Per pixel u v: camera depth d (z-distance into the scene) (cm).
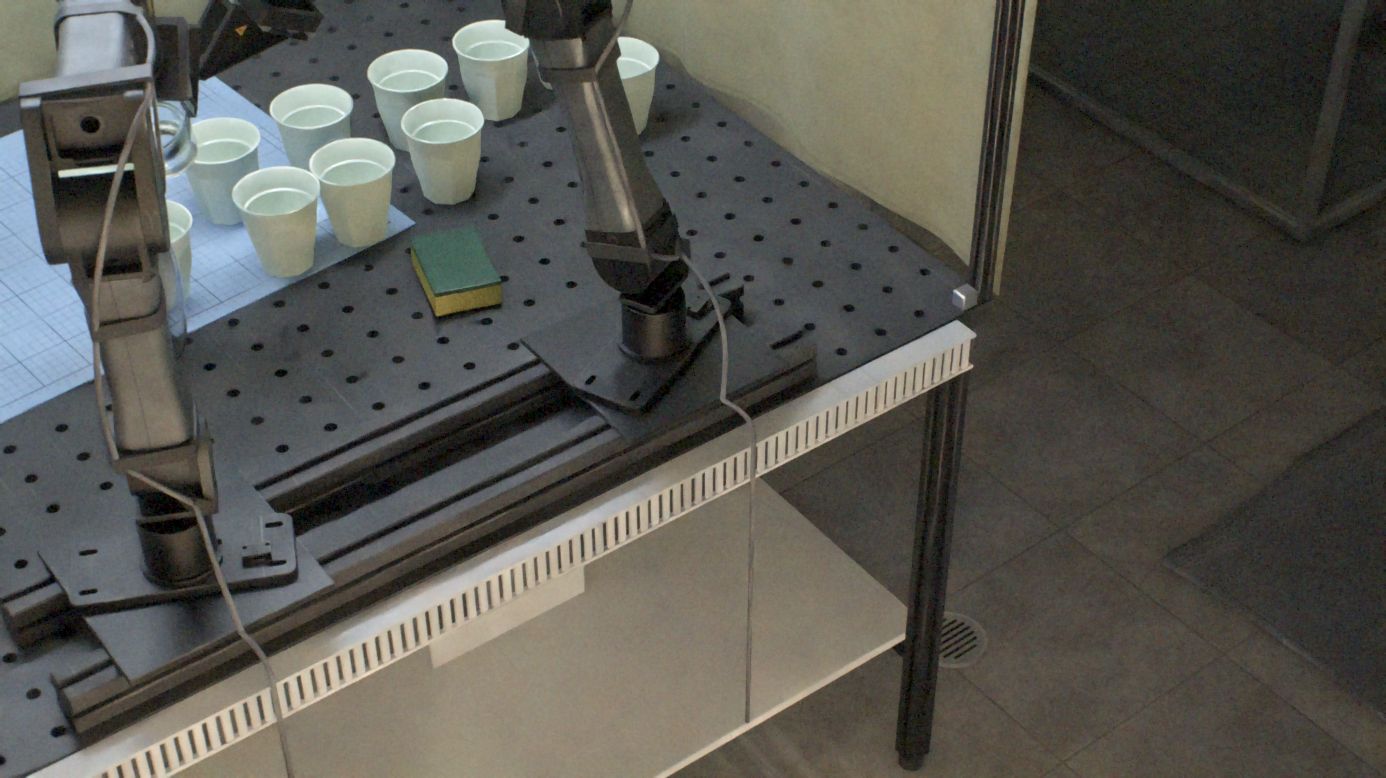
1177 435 308.7
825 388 202.9
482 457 194.5
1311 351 324.1
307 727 235.0
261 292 213.6
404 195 227.5
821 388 202.9
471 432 195.6
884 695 269.2
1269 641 276.7
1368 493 297.8
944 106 212.0
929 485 230.5
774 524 260.8
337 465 187.6
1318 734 264.4
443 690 239.4
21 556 184.2
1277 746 262.8
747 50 238.0
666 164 232.3
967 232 216.0
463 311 211.6
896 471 302.4
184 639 170.3
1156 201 355.4
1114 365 321.3
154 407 163.3
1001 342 325.6
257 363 205.1
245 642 174.7
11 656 175.7
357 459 188.4
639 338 195.1
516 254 219.2
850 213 225.1
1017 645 276.0
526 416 199.3
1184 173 362.0
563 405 200.3
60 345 206.9
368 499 190.1
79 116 150.1
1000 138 200.1
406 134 220.6
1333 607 280.4
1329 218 347.8
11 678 173.2
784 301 213.2
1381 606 280.6
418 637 181.9
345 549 179.7
